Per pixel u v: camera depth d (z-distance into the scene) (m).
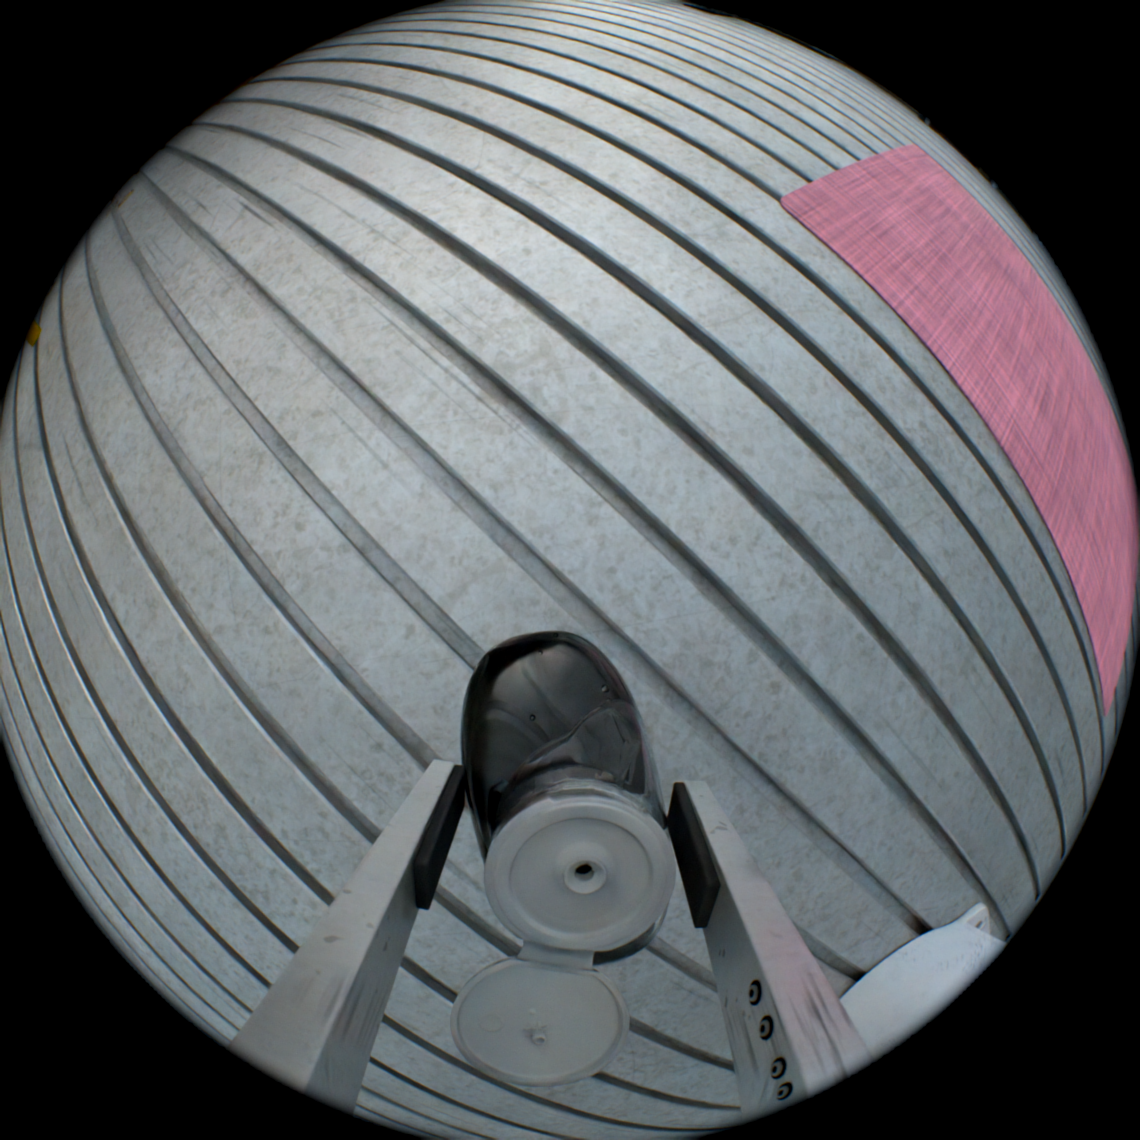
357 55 0.300
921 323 0.265
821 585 0.242
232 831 0.216
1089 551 0.253
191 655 0.226
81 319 0.251
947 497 0.258
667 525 0.243
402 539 0.238
